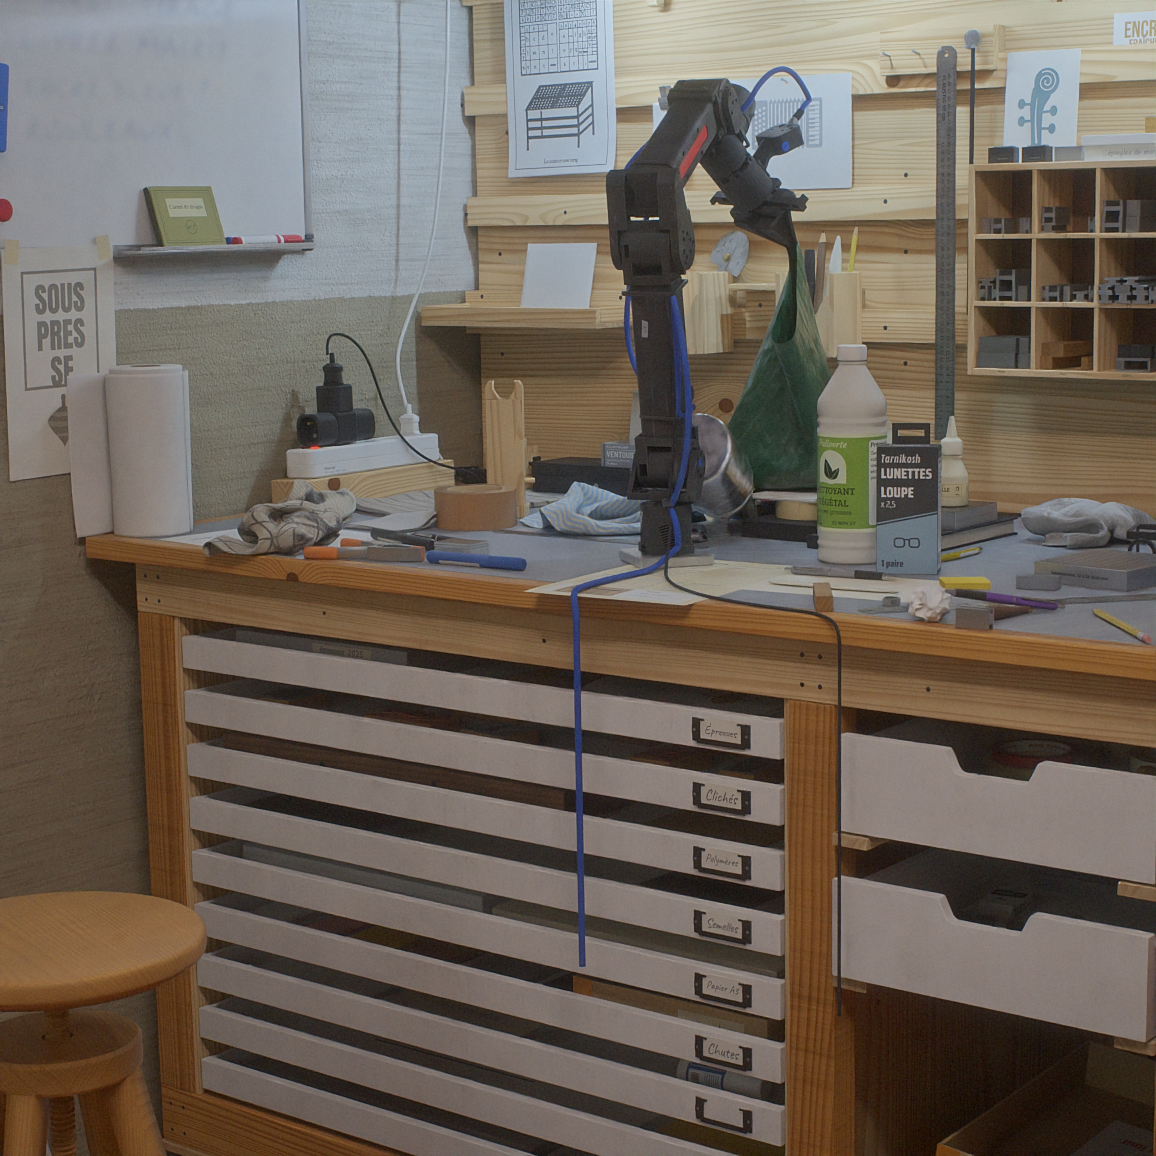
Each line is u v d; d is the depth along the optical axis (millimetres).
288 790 2931
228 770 2997
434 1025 2825
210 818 3031
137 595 3057
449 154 3605
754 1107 2534
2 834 3018
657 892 2589
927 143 3135
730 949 2641
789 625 2382
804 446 2918
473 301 3631
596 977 2736
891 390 3220
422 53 3537
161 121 3120
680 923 2565
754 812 2482
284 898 2962
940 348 3124
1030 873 2695
